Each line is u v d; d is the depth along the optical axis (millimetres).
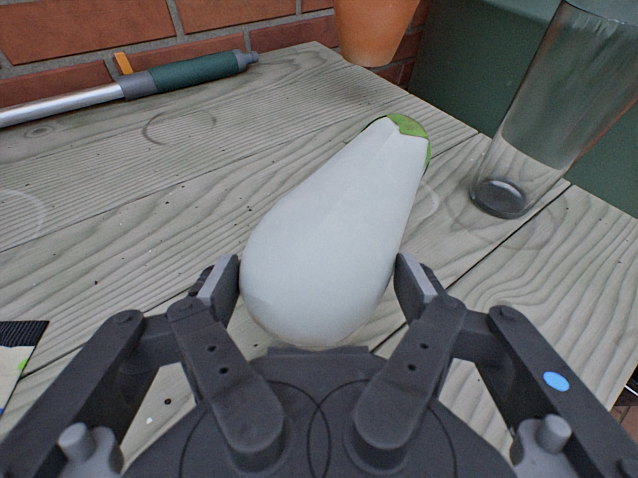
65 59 385
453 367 200
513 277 247
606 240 277
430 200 299
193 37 456
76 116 364
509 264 255
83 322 208
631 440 64
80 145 331
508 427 90
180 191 292
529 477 65
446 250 261
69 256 240
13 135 335
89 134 342
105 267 236
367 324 216
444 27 473
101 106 380
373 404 64
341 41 330
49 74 382
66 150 323
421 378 73
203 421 69
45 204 274
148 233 258
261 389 67
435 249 261
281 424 60
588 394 74
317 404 73
